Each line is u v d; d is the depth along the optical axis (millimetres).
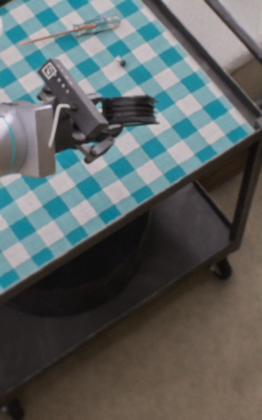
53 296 2118
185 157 1857
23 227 1793
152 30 1989
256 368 2317
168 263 2281
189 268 2275
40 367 2171
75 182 1834
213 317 2375
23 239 1783
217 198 2519
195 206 2347
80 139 1554
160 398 2286
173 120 1894
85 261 2113
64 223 1797
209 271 2429
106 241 2134
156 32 1986
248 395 2288
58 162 1854
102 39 1980
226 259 2367
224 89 1926
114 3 2020
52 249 1774
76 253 1771
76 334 2205
